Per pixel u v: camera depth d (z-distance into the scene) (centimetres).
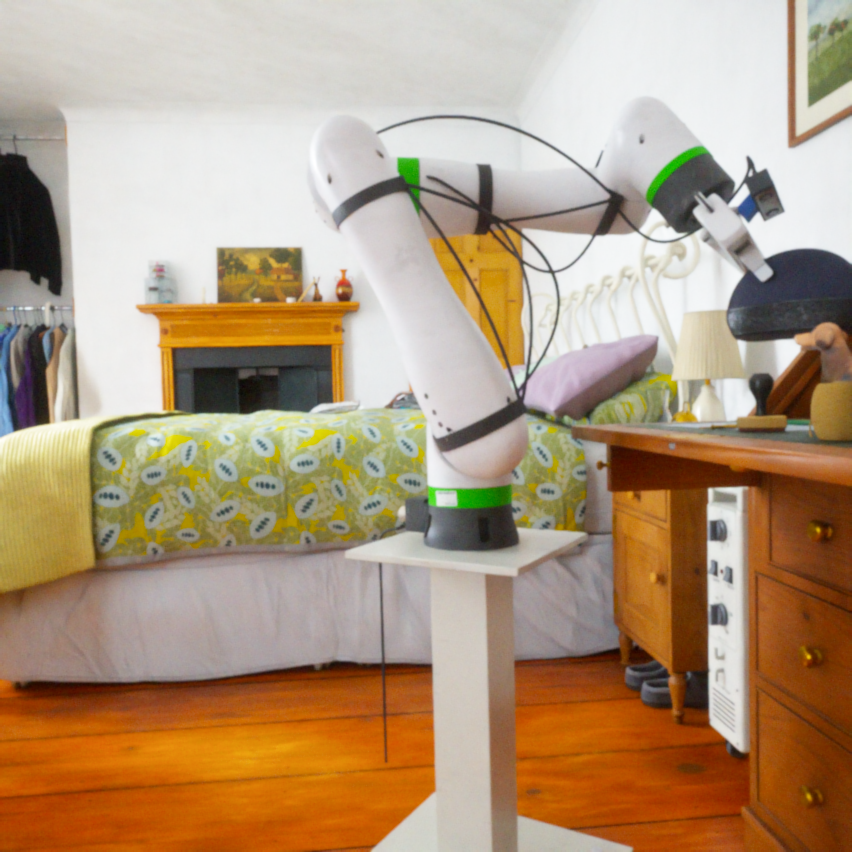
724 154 225.2
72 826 145.7
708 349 202.4
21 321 486.6
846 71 168.9
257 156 465.1
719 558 154.9
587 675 217.1
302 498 215.9
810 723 110.6
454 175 115.0
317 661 222.6
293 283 466.3
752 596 125.6
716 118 229.4
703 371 202.3
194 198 462.1
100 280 458.3
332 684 215.2
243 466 215.4
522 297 485.6
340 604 223.8
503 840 121.7
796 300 95.9
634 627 204.5
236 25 360.8
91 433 217.1
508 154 481.2
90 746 179.9
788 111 189.5
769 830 121.8
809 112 182.8
